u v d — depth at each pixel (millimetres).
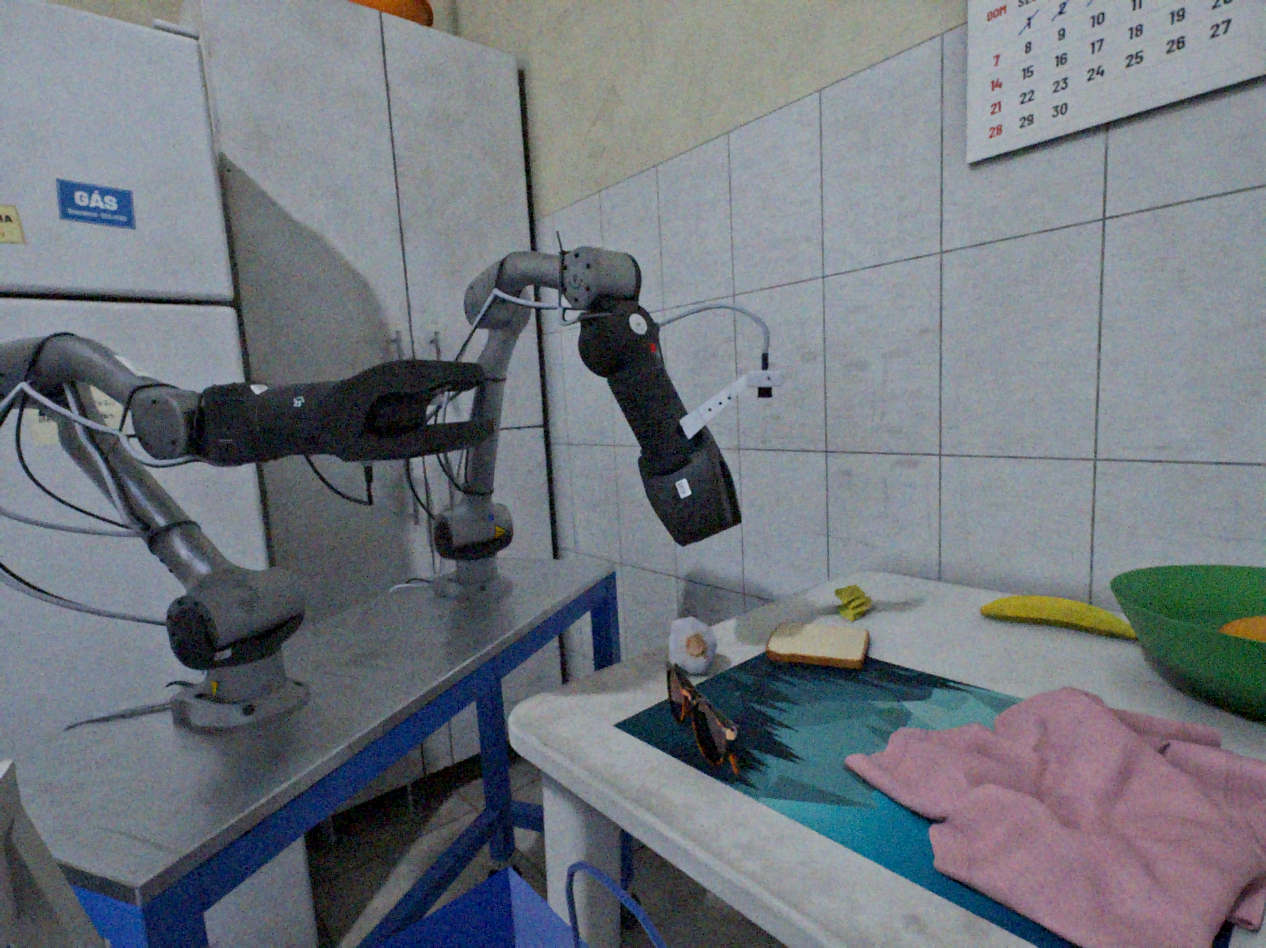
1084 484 862
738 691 666
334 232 1423
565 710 647
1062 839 376
